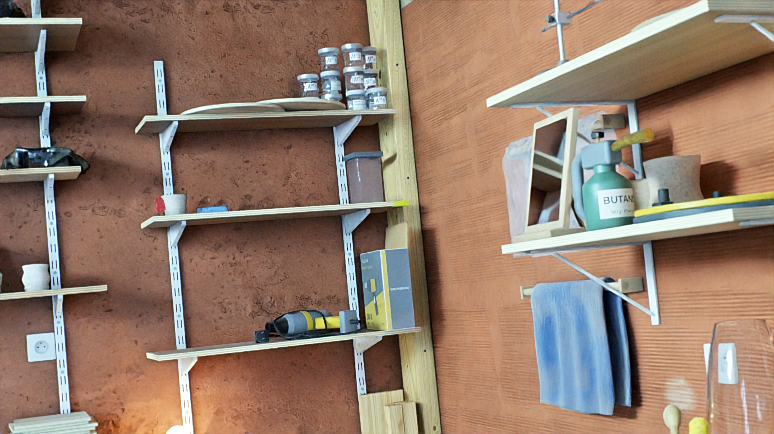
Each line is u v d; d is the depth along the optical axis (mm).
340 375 3457
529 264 2781
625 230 1751
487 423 3081
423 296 3421
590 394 2411
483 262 3039
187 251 3309
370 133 3579
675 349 2208
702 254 2105
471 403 3175
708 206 1611
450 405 3324
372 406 3424
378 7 3509
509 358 2924
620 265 2381
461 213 3157
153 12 3349
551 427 2726
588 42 2447
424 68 3346
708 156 2069
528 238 2098
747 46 1809
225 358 3324
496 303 2977
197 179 3344
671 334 2218
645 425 2328
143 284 3253
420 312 3412
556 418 2698
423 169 3405
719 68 1996
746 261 1983
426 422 3382
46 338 3122
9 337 3101
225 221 3278
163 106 3333
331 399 3440
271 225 3418
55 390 3129
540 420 2778
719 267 2058
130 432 3200
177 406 3257
